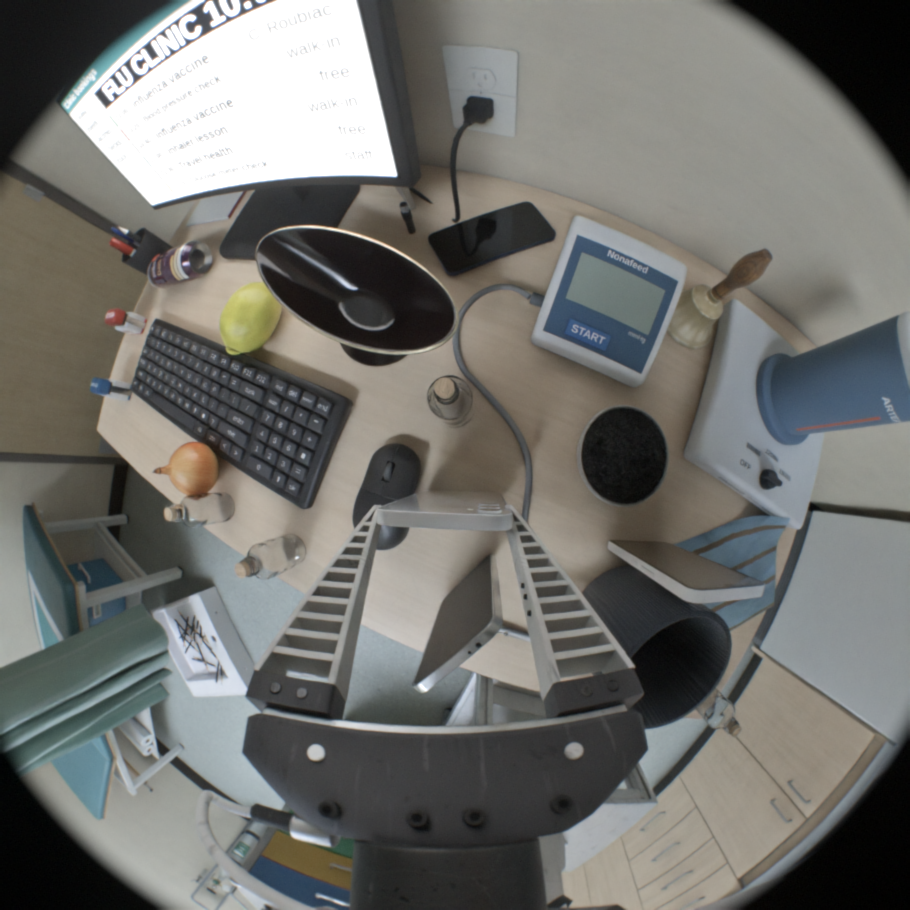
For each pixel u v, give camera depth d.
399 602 0.347
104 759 0.544
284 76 0.124
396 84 0.142
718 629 0.194
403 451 0.330
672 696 0.210
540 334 0.308
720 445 0.276
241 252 0.375
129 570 0.984
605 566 0.325
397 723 1.082
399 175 0.239
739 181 0.176
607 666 0.112
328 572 0.150
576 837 0.389
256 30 0.070
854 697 0.276
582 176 0.296
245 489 0.372
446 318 0.244
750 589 0.153
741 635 0.297
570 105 0.198
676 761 0.930
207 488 0.340
